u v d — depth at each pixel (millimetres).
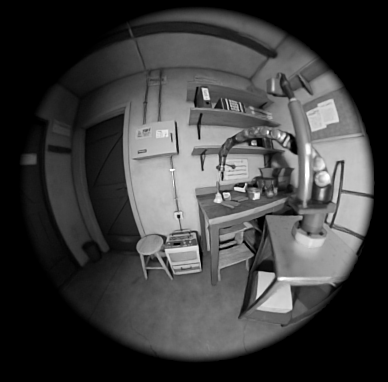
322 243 126
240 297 407
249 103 789
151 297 439
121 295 368
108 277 503
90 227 795
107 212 912
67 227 471
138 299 387
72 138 584
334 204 114
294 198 242
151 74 659
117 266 698
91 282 340
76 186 698
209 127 876
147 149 706
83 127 629
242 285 517
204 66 696
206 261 902
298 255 160
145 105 719
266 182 611
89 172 802
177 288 567
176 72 704
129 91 663
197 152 764
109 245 963
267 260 696
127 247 1011
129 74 583
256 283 403
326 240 129
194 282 635
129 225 980
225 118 726
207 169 931
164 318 268
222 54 486
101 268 577
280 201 504
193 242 726
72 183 656
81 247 576
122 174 896
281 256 192
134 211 866
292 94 137
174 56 506
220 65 664
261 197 620
